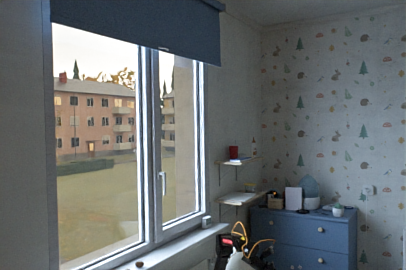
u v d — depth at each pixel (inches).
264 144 134.26
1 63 50.86
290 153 129.23
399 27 110.07
